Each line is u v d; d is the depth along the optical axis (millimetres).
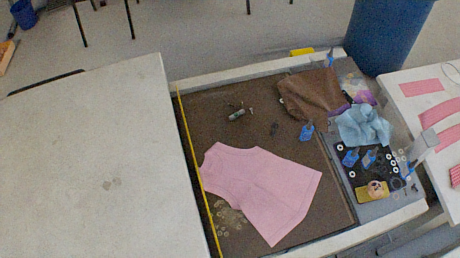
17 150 784
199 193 982
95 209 708
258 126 1098
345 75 1206
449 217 984
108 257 653
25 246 652
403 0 1664
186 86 1169
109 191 731
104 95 871
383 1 1766
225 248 898
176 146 790
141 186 739
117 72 912
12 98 877
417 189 961
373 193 931
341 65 1235
